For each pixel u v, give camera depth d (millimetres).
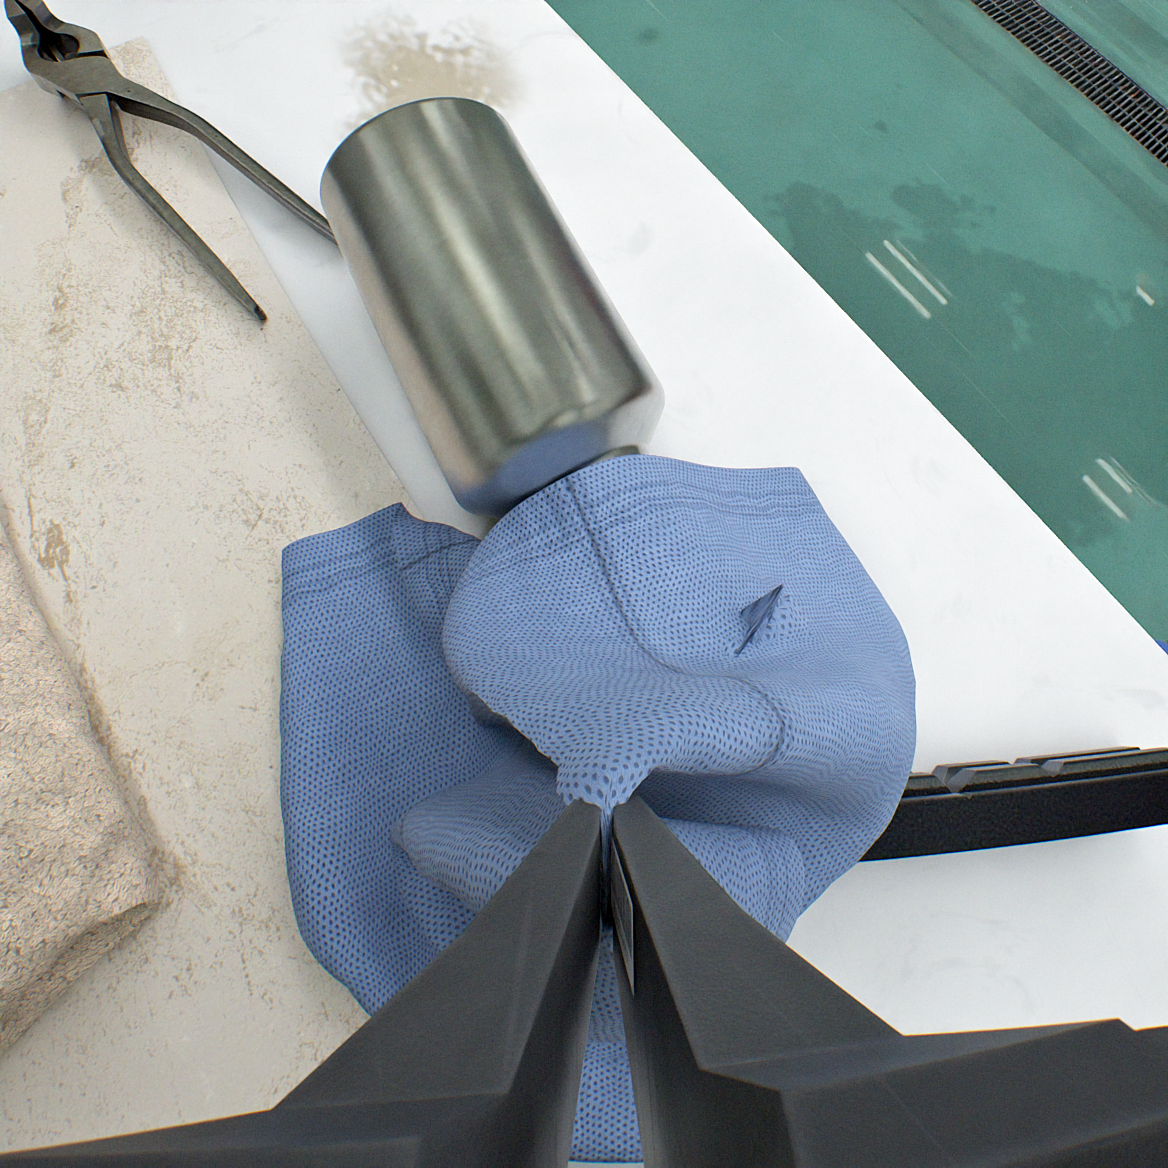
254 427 246
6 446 225
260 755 199
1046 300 1403
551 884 73
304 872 173
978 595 267
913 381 1261
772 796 167
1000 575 272
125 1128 151
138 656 204
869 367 307
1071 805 200
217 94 316
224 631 213
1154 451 1278
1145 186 1622
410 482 250
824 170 1461
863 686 173
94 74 282
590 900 79
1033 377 1310
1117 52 1864
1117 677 260
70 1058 155
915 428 297
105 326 252
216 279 270
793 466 280
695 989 57
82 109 284
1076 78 1798
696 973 59
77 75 279
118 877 160
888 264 1375
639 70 1509
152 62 315
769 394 293
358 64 339
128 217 275
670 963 60
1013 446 1233
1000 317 1362
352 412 256
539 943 63
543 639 162
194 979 169
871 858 185
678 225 325
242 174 298
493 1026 52
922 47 1713
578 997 71
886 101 1595
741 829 143
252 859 186
